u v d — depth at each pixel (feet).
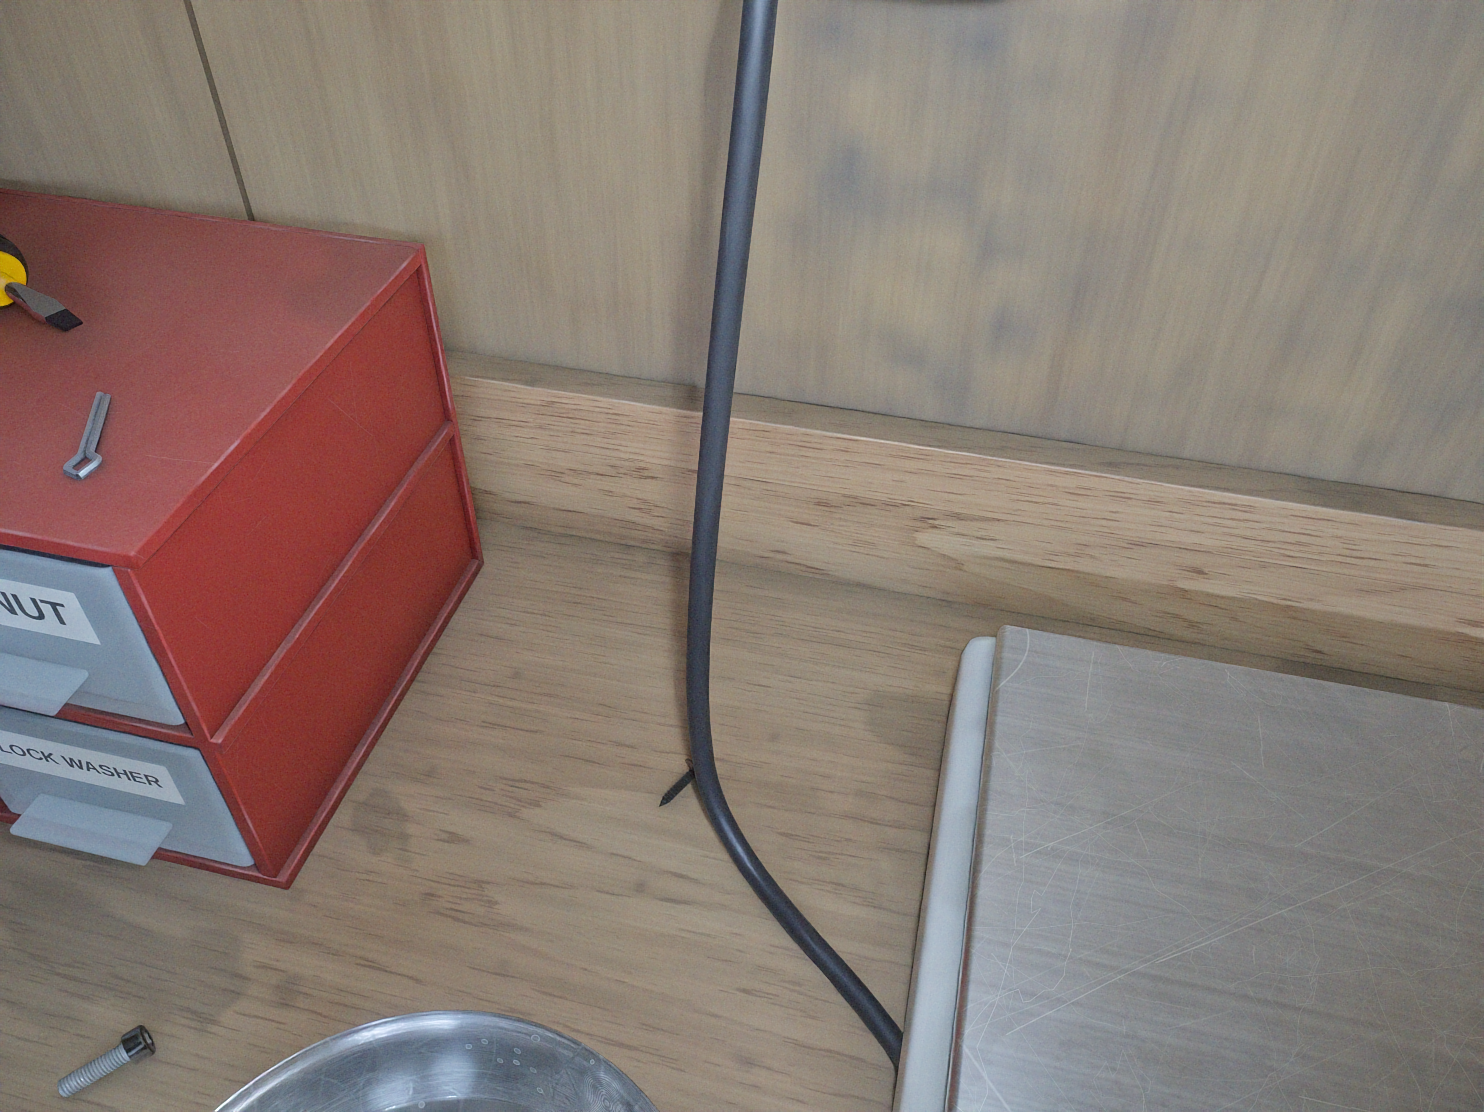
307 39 1.389
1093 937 0.999
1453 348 1.304
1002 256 1.360
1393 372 1.339
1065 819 1.088
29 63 1.504
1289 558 1.460
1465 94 1.135
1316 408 1.392
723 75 1.298
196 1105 1.123
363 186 1.506
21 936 1.252
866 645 1.583
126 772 1.198
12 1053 1.158
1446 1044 0.933
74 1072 1.129
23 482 1.018
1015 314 1.405
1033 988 0.964
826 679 1.536
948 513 1.543
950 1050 0.971
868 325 1.463
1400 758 1.145
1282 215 1.253
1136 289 1.347
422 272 1.364
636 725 1.475
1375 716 1.185
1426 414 1.363
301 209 1.553
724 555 1.693
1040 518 1.512
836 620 1.617
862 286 1.429
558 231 1.481
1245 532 1.450
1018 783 1.118
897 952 1.248
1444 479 1.413
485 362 1.616
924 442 1.489
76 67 1.492
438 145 1.441
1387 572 1.439
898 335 1.462
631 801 1.389
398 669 1.495
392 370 1.347
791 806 1.386
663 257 1.469
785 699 1.510
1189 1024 0.943
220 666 1.113
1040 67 1.212
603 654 1.565
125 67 1.474
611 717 1.485
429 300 1.389
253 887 1.299
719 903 1.290
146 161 1.562
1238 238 1.280
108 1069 1.132
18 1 1.449
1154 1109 0.893
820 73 1.271
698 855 1.335
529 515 1.735
